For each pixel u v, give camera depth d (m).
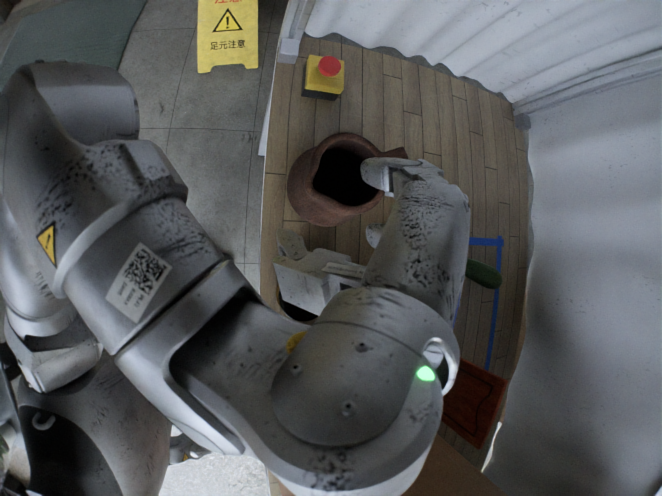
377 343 0.077
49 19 0.800
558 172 0.620
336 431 0.058
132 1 0.993
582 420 0.441
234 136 1.236
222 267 0.091
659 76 0.253
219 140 1.217
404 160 0.199
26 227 0.058
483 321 0.660
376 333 0.079
